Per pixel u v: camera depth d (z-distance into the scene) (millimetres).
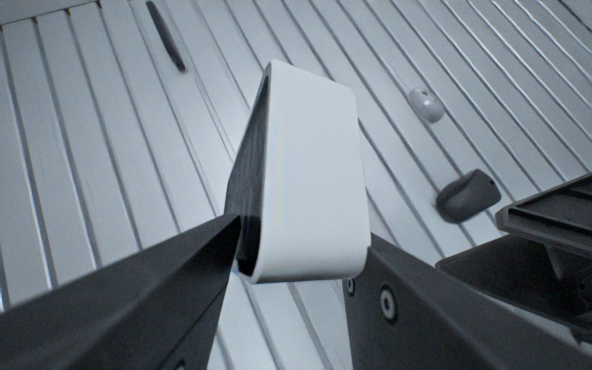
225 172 319
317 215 57
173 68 361
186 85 354
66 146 318
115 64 356
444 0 451
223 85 359
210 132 334
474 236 318
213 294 63
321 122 68
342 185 64
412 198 327
